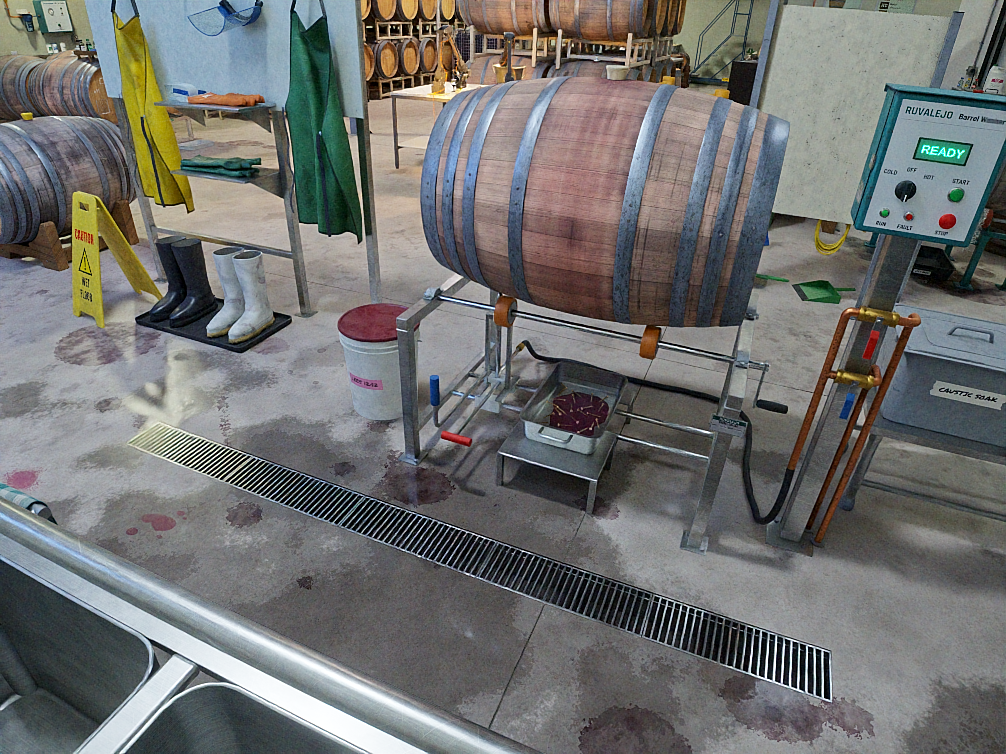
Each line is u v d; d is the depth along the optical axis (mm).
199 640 538
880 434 1812
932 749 1325
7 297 3214
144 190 3088
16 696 772
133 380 2544
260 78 2533
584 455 1992
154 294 3179
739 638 1639
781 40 2892
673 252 1494
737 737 1351
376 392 2287
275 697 496
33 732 735
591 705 1411
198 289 2999
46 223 3408
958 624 1620
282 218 4509
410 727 469
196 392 2483
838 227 4828
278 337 2912
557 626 1596
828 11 2761
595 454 1998
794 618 1633
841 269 3992
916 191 1269
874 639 1578
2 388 2455
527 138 1558
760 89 2997
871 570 1784
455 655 1513
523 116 1585
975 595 1706
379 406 2324
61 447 2145
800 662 1595
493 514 1946
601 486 2077
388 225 4430
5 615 699
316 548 1797
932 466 2220
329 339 2911
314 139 2479
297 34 2313
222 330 2876
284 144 2684
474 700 1414
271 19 2381
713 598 1687
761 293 3580
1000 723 1375
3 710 755
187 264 2910
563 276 1643
